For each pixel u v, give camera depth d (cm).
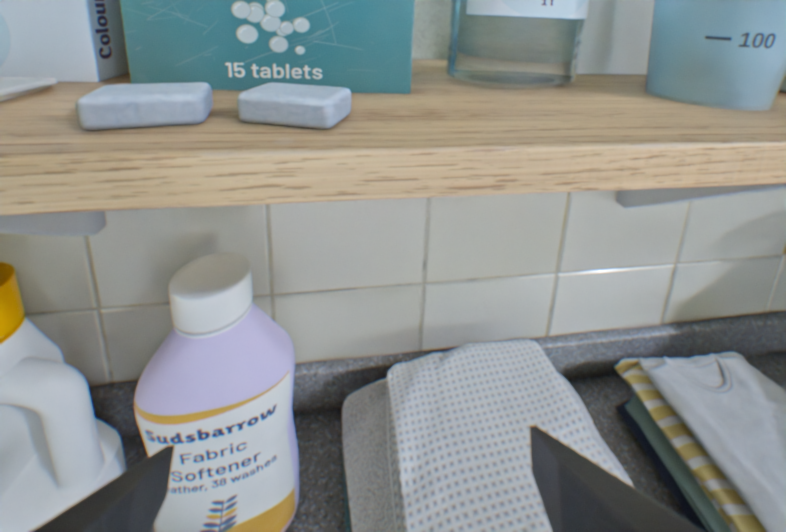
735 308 49.3
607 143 13.4
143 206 11.2
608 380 45.7
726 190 29.4
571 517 7.3
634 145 13.5
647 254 44.7
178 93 13.2
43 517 25.1
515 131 14.4
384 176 12.2
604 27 28.6
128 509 6.8
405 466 27.7
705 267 46.7
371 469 30.1
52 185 10.6
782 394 36.9
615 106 19.1
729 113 18.6
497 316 43.4
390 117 15.5
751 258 47.8
